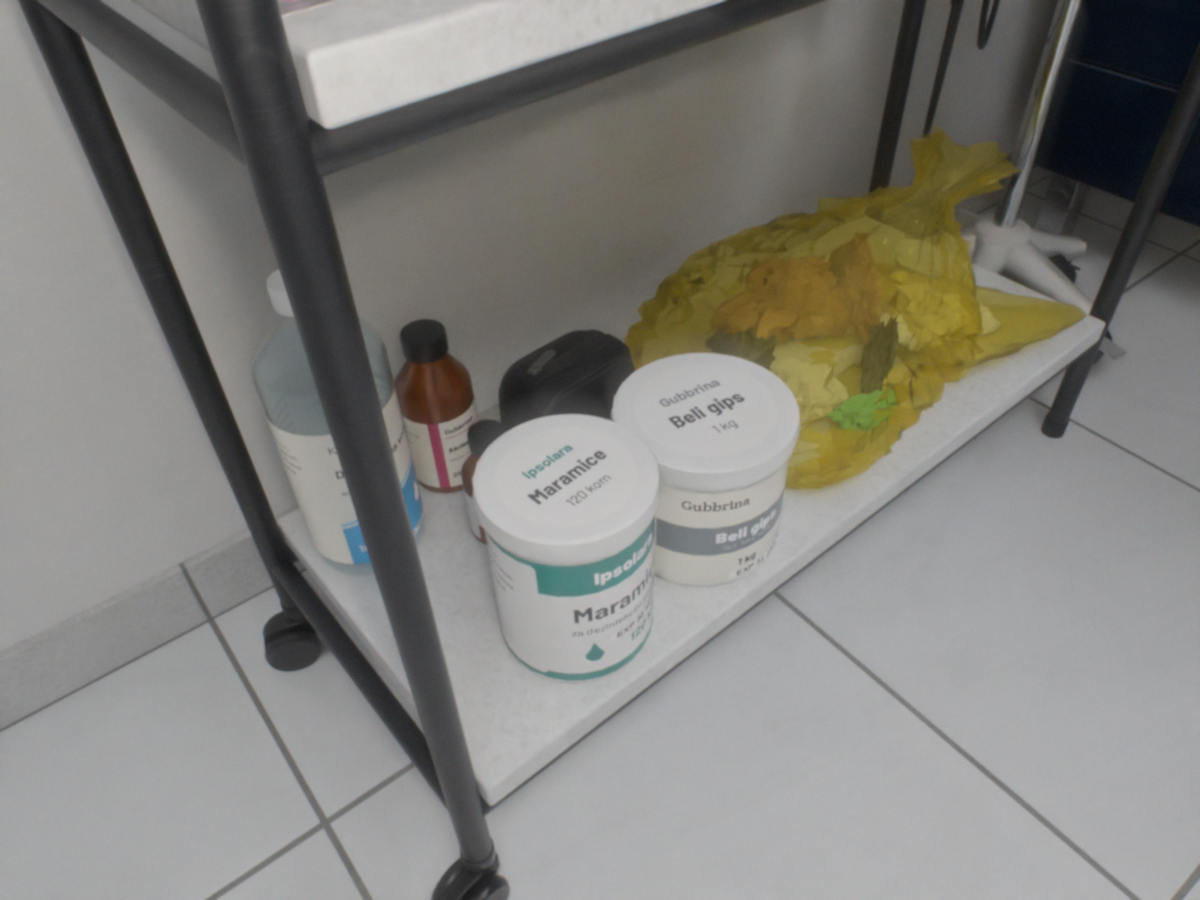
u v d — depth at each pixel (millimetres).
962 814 720
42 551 744
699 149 968
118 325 683
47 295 641
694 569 671
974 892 677
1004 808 723
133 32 358
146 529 794
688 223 1020
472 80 304
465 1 295
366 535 397
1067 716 780
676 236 1019
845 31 1012
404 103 293
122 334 689
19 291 628
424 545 728
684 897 681
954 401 836
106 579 796
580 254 942
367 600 689
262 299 745
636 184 938
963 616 859
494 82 316
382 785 754
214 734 793
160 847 721
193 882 700
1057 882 680
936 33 1116
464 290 872
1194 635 836
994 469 1002
